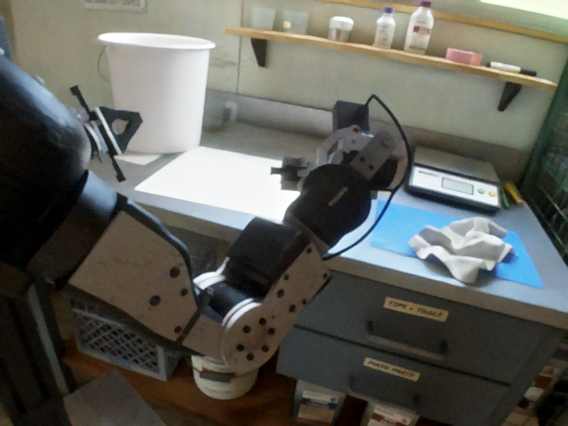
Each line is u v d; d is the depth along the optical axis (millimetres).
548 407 1246
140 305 231
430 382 709
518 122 1027
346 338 718
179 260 243
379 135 359
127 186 757
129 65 802
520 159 1069
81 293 206
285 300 303
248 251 325
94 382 811
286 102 1201
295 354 779
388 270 615
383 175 378
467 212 840
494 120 1045
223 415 1063
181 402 1082
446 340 654
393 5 972
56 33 1324
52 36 1335
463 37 975
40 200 186
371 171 344
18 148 158
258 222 342
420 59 922
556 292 601
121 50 789
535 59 945
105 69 1334
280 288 297
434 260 645
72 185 206
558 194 1078
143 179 793
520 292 591
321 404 1008
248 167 915
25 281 186
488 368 655
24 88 158
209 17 1147
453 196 855
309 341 750
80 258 202
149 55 789
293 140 1147
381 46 969
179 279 246
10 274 181
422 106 1088
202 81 913
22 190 171
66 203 209
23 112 156
